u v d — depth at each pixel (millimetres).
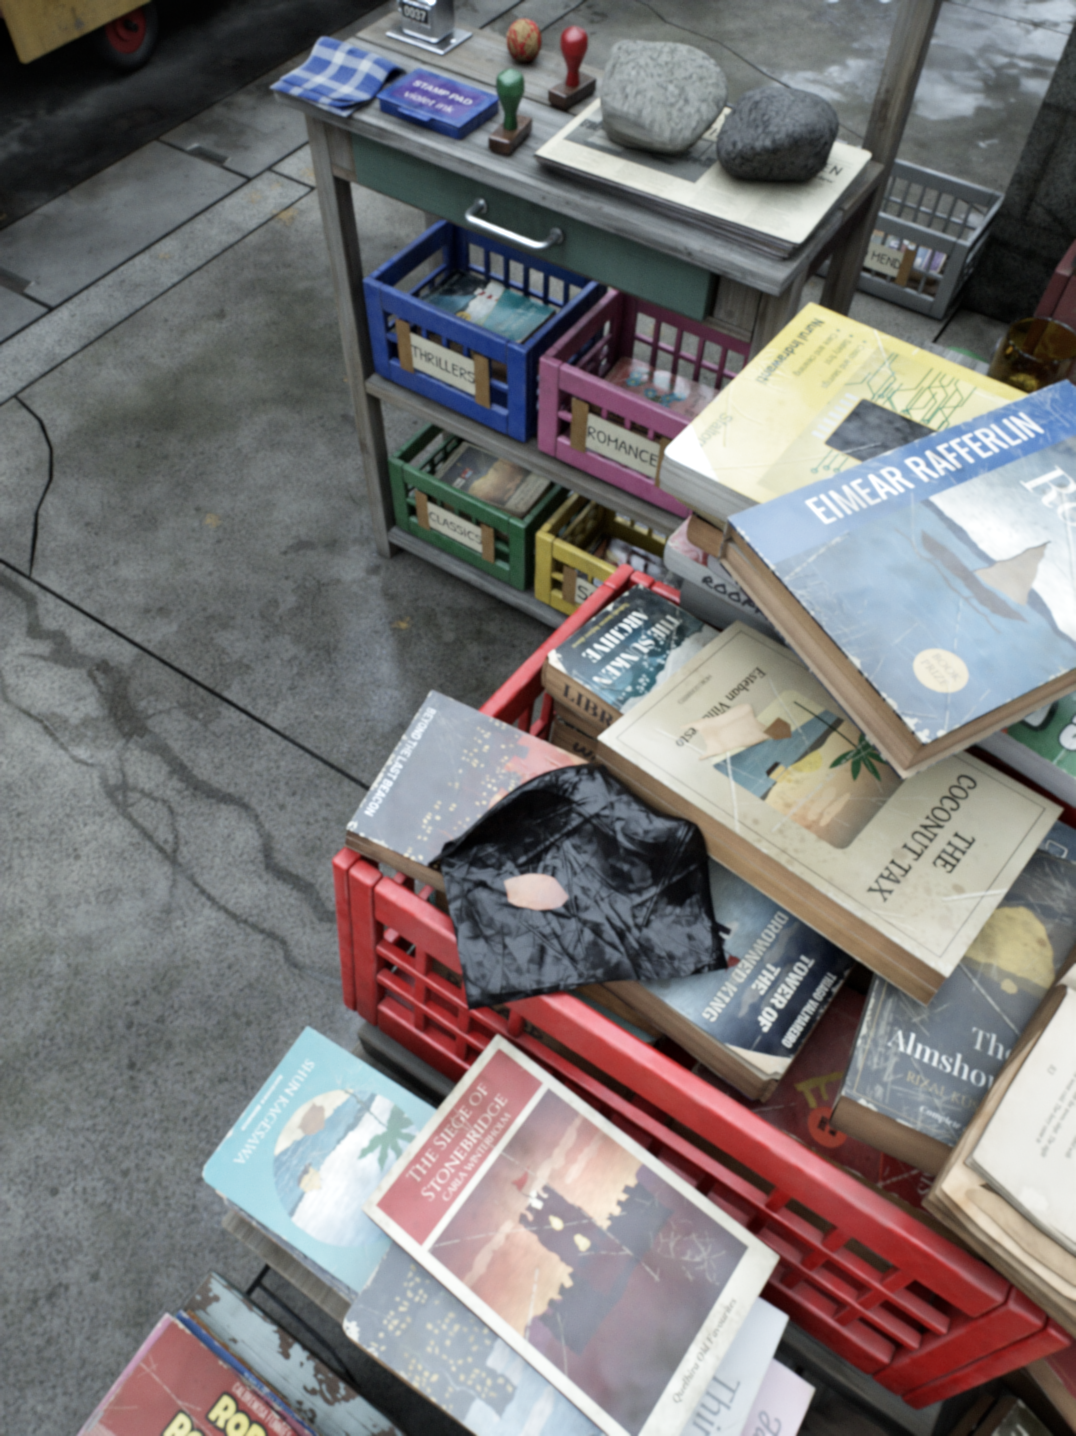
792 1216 545
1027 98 2790
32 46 2493
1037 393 575
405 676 1706
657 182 1030
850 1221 499
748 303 1069
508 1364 525
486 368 1377
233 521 1891
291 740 1644
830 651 489
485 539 1657
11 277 2314
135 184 2492
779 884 548
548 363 1310
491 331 1340
